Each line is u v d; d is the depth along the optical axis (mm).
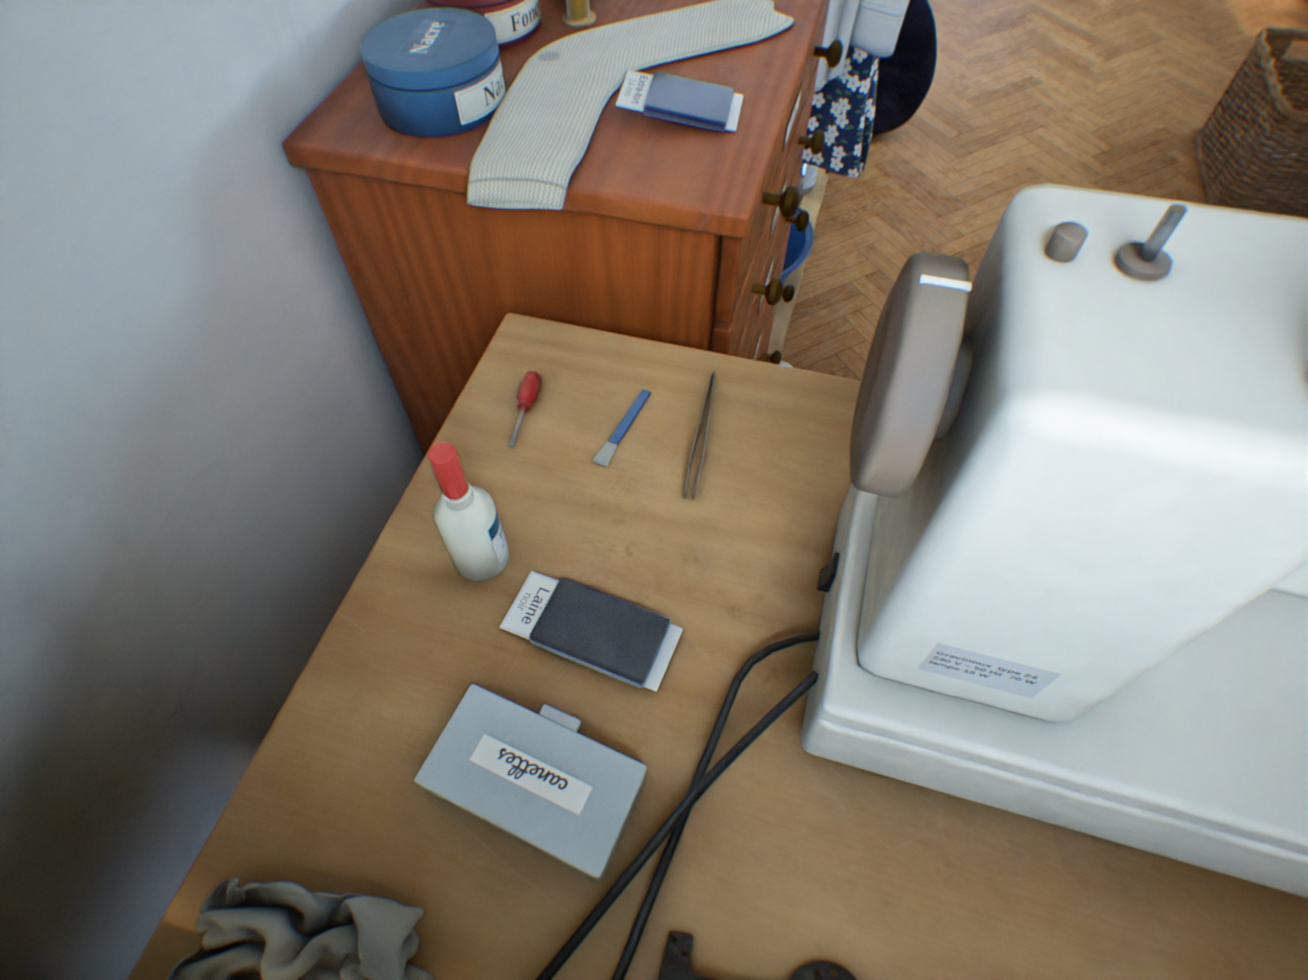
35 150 451
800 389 598
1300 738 352
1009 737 357
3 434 472
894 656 344
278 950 367
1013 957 378
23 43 431
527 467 563
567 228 622
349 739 452
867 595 376
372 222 683
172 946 393
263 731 816
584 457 567
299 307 713
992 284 263
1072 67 2282
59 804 578
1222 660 375
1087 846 406
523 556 519
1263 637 381
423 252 695
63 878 599
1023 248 249
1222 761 347
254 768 444
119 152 503
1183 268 236
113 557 574
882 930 387
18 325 465
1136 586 252
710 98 619
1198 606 251
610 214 583
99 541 558
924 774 398
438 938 391
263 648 782
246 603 739
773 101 636
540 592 498
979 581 277
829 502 537
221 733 748
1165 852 386
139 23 496
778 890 399
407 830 422
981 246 1824
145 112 514
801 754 438
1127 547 238
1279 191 1758
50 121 456
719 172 581
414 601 503
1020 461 222
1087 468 216
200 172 569
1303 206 1774
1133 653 285
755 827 417
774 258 1000
